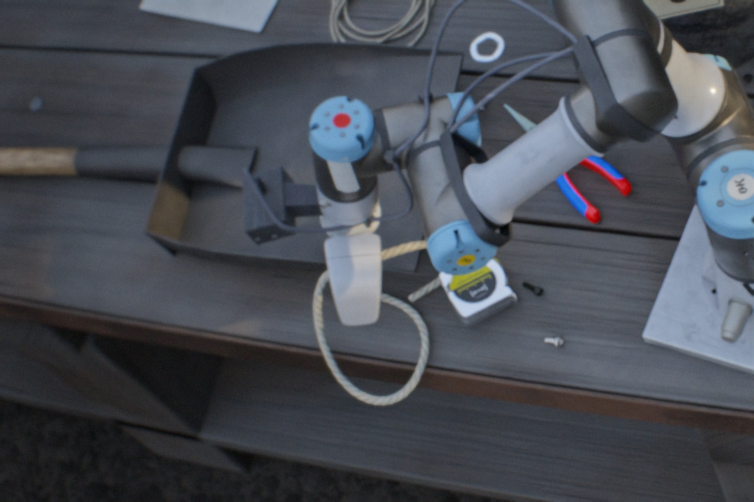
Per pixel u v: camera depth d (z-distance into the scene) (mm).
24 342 1999
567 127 1275
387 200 1705
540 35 1830
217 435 2318
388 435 2259
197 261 1778
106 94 1939
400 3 1900
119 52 1983
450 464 2216
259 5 1944
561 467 2179
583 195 1710
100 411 2383
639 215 1684
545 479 2175
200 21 1962
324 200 1428
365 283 1453
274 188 1449
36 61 2000
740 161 1433
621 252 1666
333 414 2294
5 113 1967
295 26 1920
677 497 2122
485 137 1775
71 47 2000
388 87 1788
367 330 1685
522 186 1312
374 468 2238
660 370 1590
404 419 2266
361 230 1488
